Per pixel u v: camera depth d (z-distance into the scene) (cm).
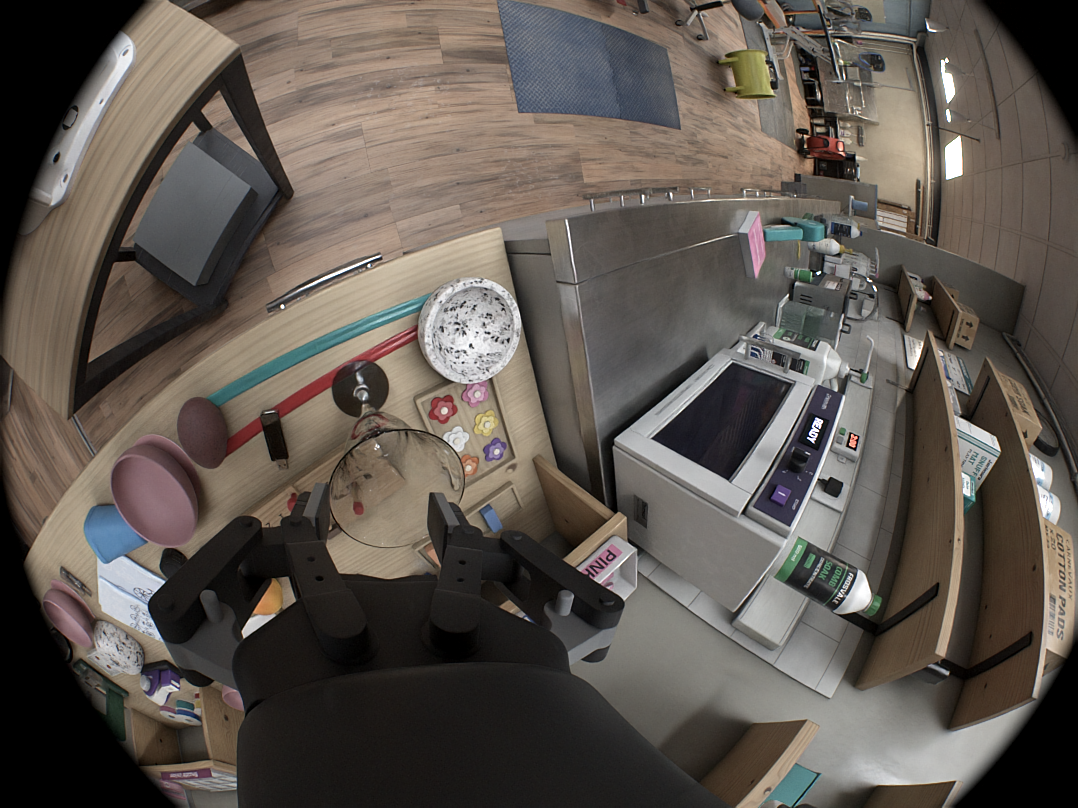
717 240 48.6
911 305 99.7
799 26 208.5
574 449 51.9
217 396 20.8
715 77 156.9
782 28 151.6
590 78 105.7
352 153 69.4
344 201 74.8
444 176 92.3
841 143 262.6
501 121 94.9
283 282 71.2
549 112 103.8
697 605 46.8
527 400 49.6
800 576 30.3
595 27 92.4
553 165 116.3
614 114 121.9
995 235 82.8
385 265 29.9
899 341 100.7
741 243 54.6
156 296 39.6
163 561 14.1
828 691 24.6
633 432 43.4
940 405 44.3
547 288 37.0
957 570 16.8
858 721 17.0
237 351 21.5
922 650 13.7
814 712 22.9
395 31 53.7
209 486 21.1
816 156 325.7
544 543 65.0
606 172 134.1
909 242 132.7
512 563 11.5
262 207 50.1
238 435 23.3
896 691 17.0
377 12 45.0
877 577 36.8
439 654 5.3
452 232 102.7
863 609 23.8
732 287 57.8
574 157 120.6
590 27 91.2
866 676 21.8
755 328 72.2
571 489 47.5
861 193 255.8
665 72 128.2
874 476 55.7
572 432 49.6
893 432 63.8
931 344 60.6
